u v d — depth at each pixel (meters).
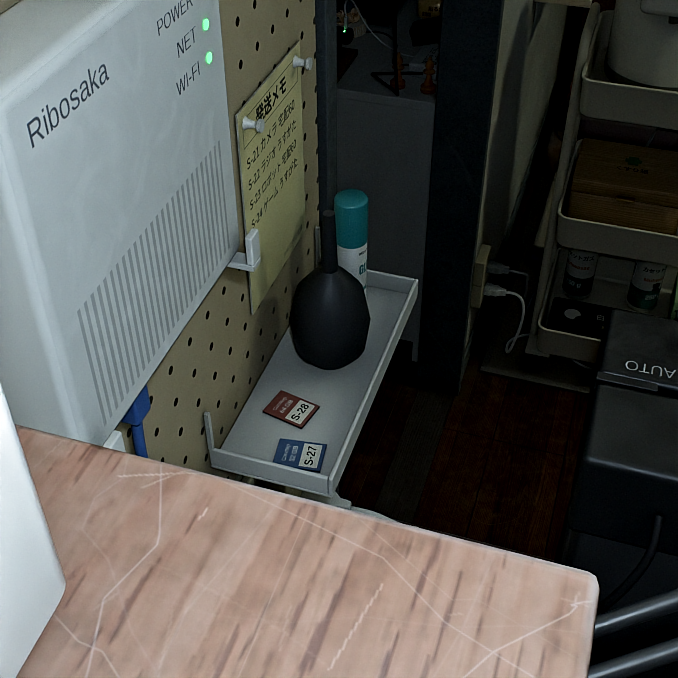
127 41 0.335
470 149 1.730
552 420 2.079
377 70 1.881
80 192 0.325
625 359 0.668
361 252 0.710
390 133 1.854
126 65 0.337
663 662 0.346
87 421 0.364
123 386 0.388
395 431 2.056
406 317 0.732
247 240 0.468
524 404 2.116
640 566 0.618
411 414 2.094
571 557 0.676
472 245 1.863
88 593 0.126
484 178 1.860
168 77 0.370
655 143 2.698
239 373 0.647
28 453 0.144
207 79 0.404
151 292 0.395
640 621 0.359
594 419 0.627
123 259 0.365
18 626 0.113
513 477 1.959
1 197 0.292
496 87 1.755
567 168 2.071
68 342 0.338
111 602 0.125
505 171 2.204
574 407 2.108
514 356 2.225
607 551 0.656
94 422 0.370
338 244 0.707
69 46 0.304
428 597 0.125
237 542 0.132
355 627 0.122
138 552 0.131
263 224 0.626
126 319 0.378
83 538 0.133
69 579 0.128
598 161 1.944
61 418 0.356
